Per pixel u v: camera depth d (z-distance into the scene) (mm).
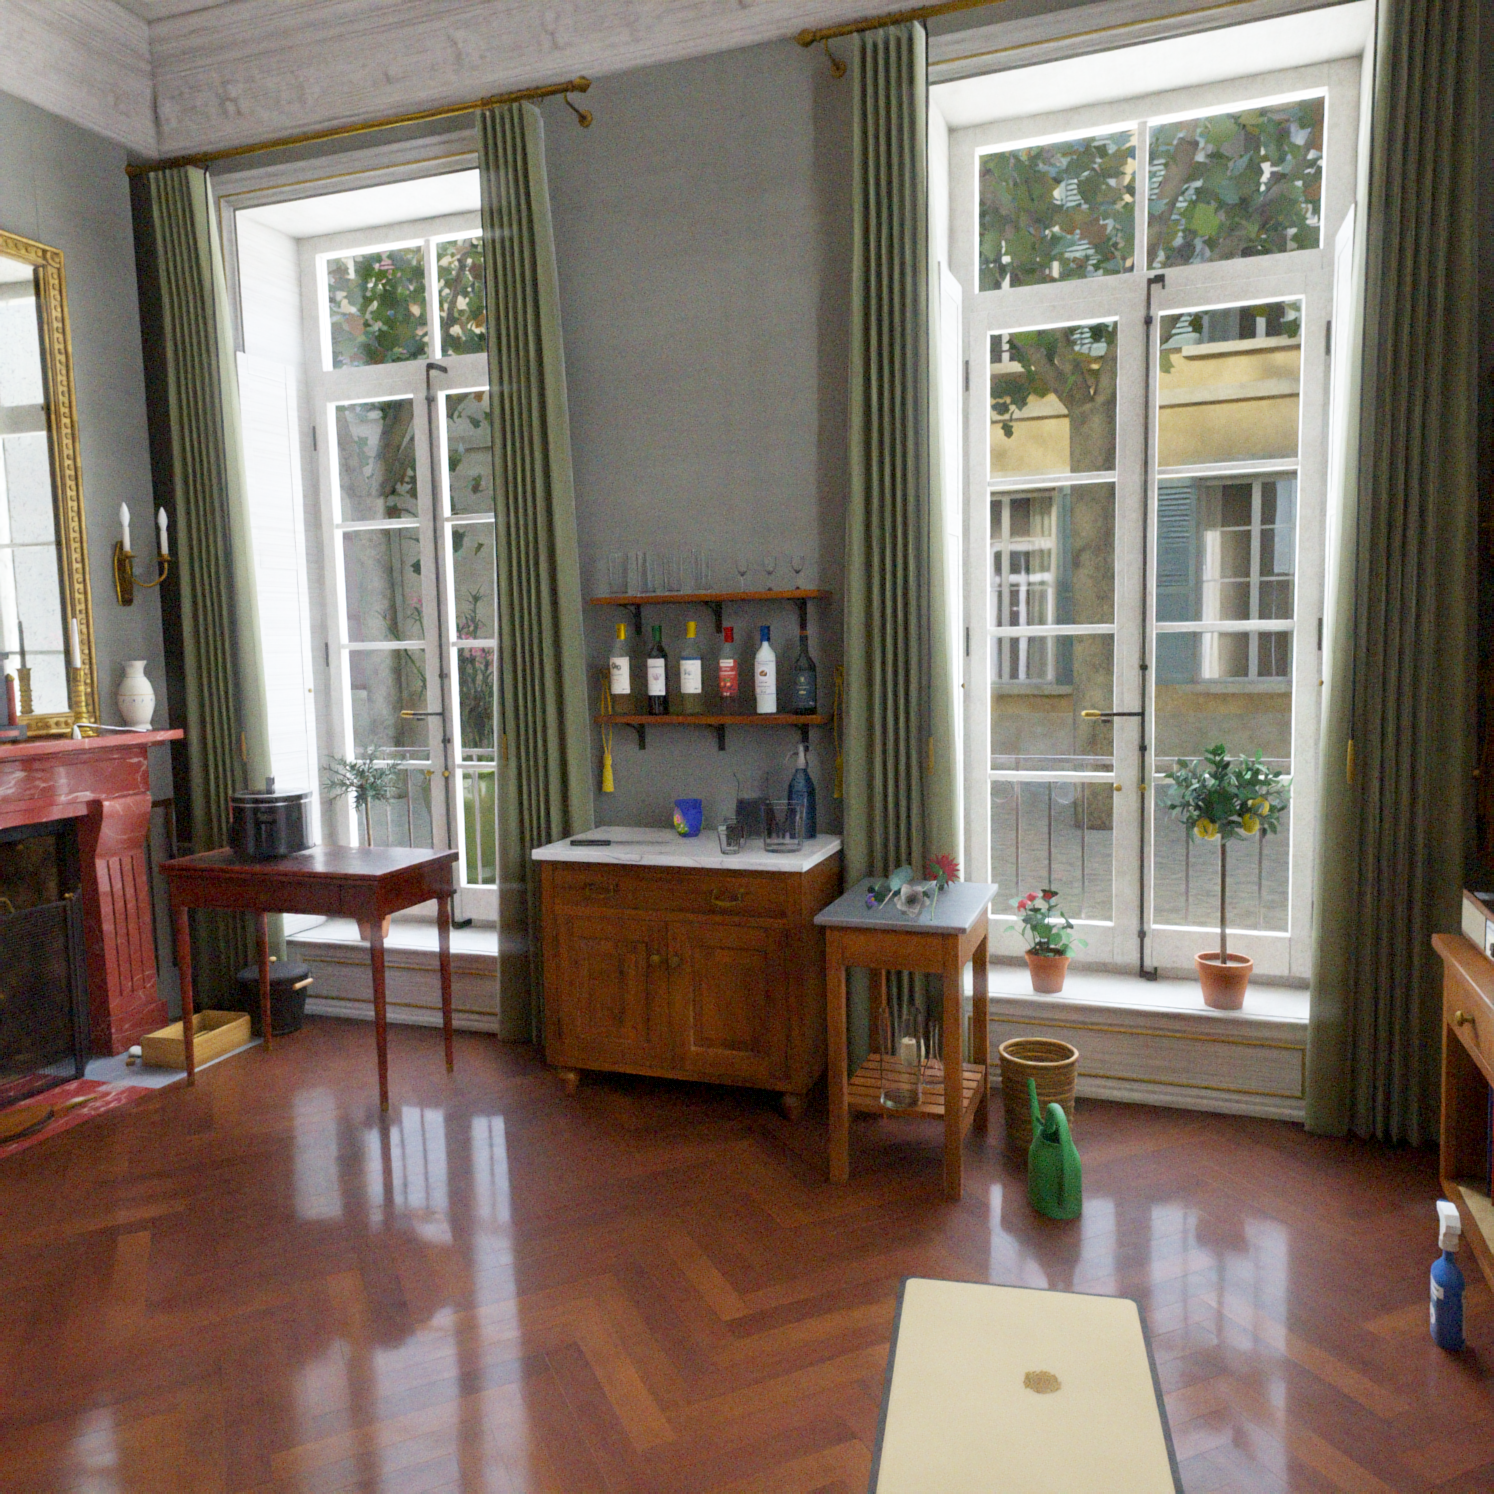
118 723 4463
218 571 4537
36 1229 3026
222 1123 3660
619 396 4058
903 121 3459
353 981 4669
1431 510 3113
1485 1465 2077
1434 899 3256
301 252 4837
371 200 4432
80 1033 4080
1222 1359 2374
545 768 4132
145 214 4674
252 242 4607
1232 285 3639
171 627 4824
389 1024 4573
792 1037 3512
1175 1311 2540
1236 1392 2273
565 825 4157
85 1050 4180
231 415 4455
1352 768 3225
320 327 4842
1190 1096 3608
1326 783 3294
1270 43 3422
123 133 4440
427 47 4111
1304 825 3705
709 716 3868
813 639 3899
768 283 3842
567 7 3912
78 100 4261
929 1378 2316
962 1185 3066
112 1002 4309
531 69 4026
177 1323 2584
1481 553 3233
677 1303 2603
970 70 3563
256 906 3808
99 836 4243
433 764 4794
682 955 3612
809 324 3808
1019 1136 3349
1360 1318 2510
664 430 4012
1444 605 3164
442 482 4660
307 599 4809
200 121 4497
